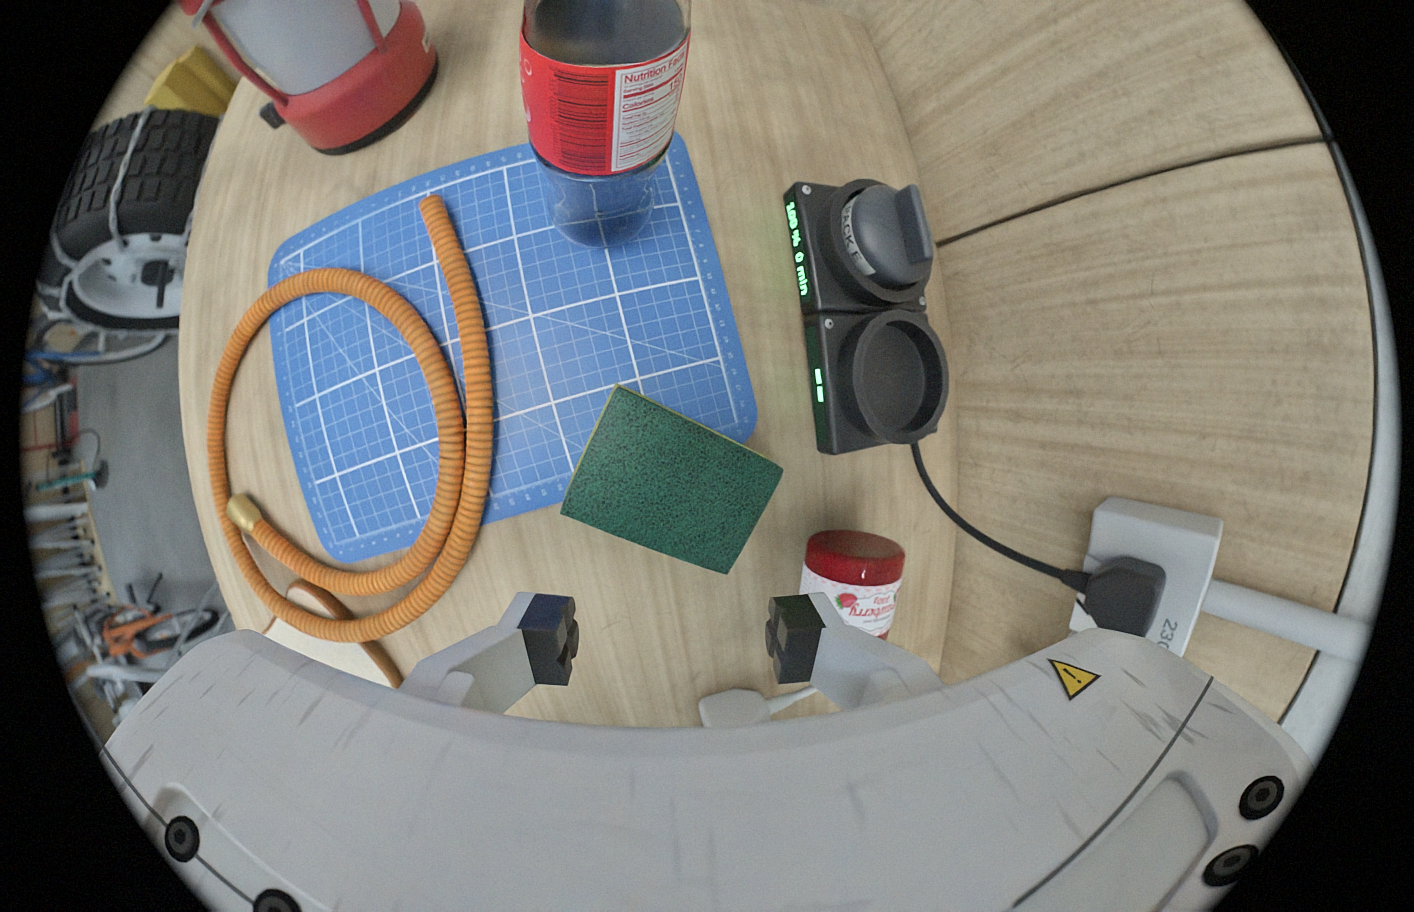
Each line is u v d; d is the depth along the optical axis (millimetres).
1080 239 157
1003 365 242
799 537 257
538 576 212
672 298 217
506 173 182
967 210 236
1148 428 137
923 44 200
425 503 187
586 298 204
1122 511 142
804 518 257
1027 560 193
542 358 201
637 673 234
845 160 245
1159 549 113
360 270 162
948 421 290
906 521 285
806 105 233
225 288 125
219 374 122
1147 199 103
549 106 85
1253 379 66
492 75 170
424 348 168
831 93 238
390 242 166
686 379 224
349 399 168
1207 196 65
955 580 311
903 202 187
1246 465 73
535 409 202
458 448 181
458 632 199
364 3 60
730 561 211
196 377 121
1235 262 62
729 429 234
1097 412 172
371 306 167
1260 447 64
